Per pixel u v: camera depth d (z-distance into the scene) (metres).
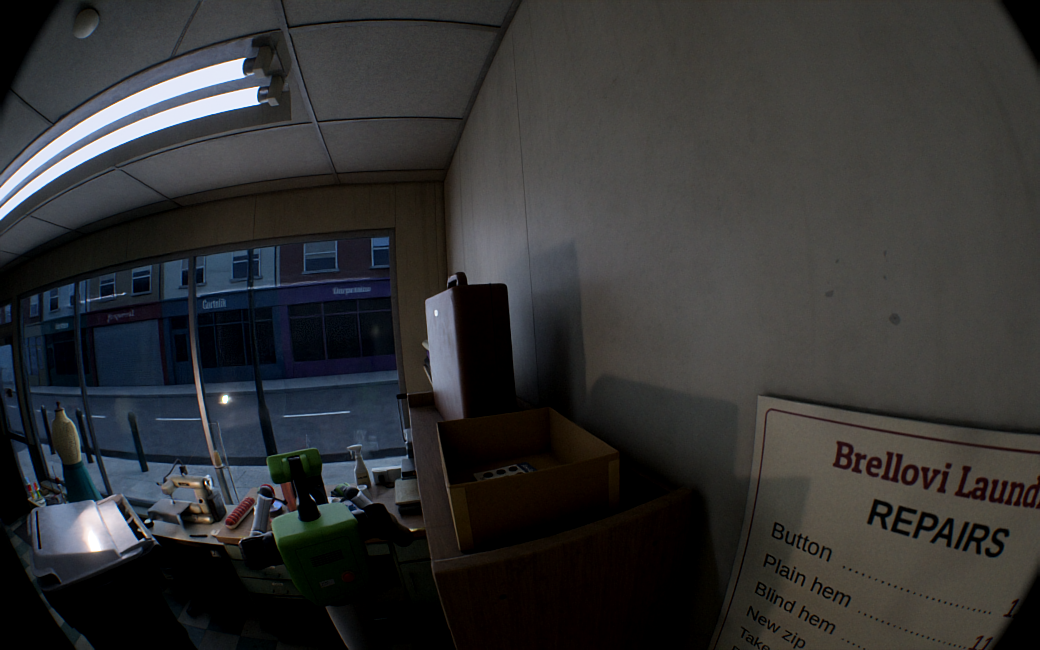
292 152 1.393
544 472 0.366
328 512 0.906
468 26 0.830
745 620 0.253
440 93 1.193
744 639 0.244
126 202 1.098
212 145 1.061
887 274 0.166
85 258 1.123
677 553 0.353
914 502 0.122
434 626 1.485
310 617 1.397
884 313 0.171
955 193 0.098
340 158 1.597
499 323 0.636
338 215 1.963
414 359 2.138
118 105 0.258
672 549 0.349
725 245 0.322
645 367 0.465
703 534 0.352
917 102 0.105
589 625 0.312
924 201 0.126
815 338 0.233
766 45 0.215
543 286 0.777
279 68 0.470
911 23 0.074
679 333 0.399
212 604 1.140
